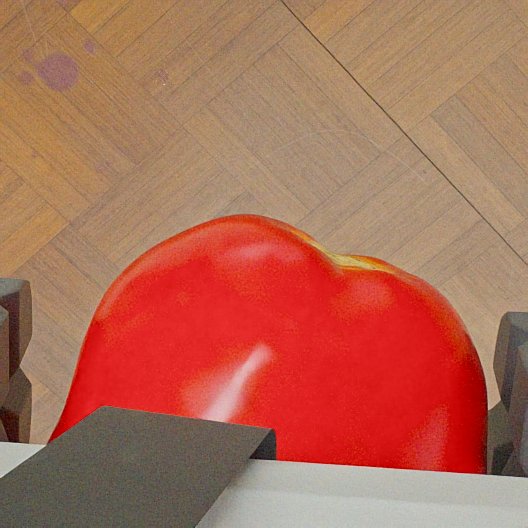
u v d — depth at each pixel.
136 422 0.078
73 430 0.074
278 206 1.254
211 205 1.251
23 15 1.172
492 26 1.189
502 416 0.128
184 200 1.248
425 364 0.109
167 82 1.201
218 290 0.108
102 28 1.179
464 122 1.226
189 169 1.236
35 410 1.336
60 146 1.223
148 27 1.180
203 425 0.079
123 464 0.069
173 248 0.114
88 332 0.115
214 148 1.228
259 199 1.250
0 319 0.115
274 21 1.181
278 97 1.210
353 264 0.115
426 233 1.270
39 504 0.062
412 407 0.108
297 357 0.106
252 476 0.075
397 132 1.228
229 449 0.074
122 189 1.242
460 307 1.304
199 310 0.107
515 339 0.121
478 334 1.317
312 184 1.246
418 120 1.223
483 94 1.215
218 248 0.111
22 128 1.214
